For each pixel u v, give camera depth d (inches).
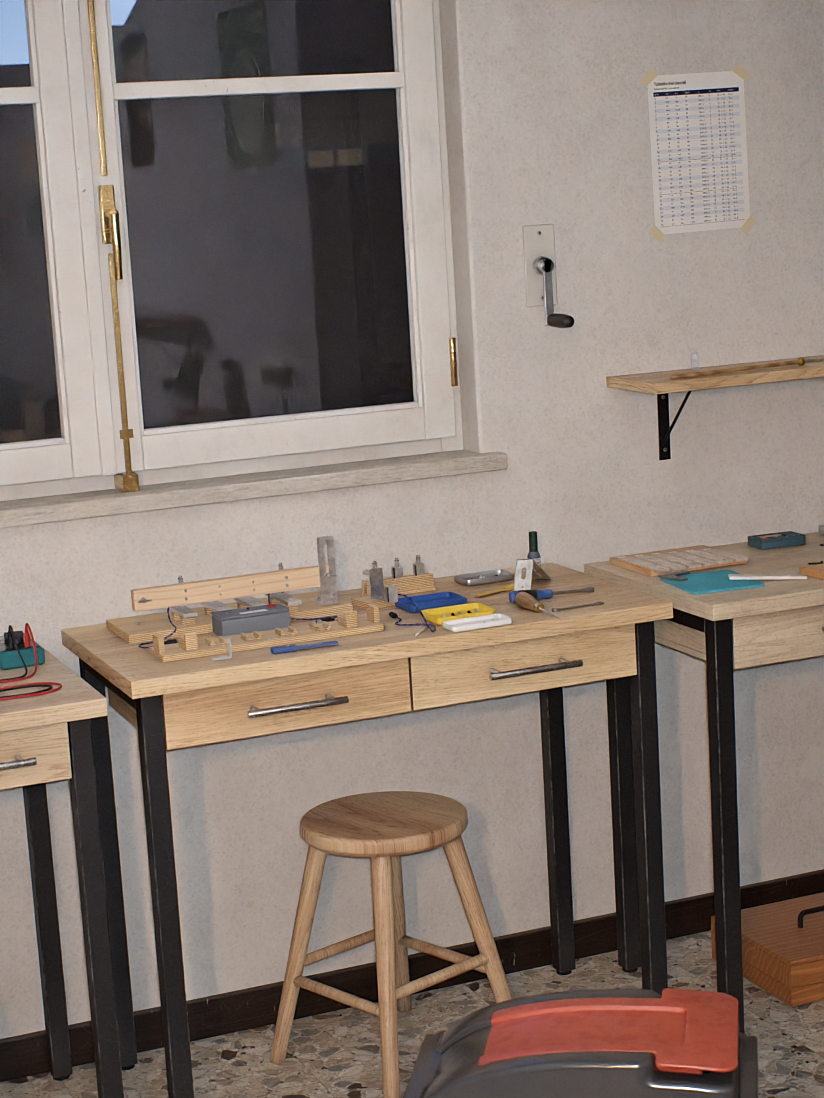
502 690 140.06
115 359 146.02
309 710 134.93
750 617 143.69
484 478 156.91
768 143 162.17
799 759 171.30
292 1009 148.14
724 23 159.26
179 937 133.64
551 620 139.35
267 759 153.39
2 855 146.76
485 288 154.78
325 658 133.52
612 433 160.51
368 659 134.67
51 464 145.34
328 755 155.21
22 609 144.85
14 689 131.94
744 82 160.63
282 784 154.12
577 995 106.42
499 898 162.42
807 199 164.21
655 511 162.90
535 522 159.05
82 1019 150.73
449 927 161.10
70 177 143.05
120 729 148.77
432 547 156.07
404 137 152.31
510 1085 99.10
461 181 153.71
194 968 153.50
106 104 143.29
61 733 128.83
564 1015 104.71
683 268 160.86
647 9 156.64
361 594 150.85
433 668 137.88
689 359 162.17
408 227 153.43
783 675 169.56
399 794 150.30
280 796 154.19
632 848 160.16
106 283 145.02
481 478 156.81
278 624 140.21
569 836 160.45
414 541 155.44
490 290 154.95
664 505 163.13
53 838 148.00
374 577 146.70
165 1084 146.59
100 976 131.97
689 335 161.88
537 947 163.79
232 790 152.68
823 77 163.22
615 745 158.55
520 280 155.77
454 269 156.77
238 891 153.97
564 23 154.22
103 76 142.94
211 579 142.49
